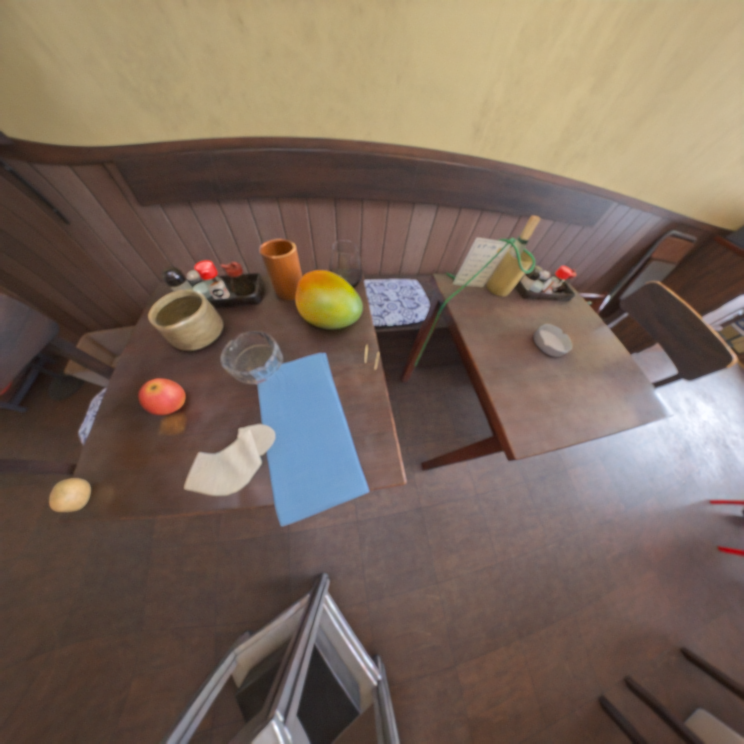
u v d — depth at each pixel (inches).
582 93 20.60
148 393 11.98
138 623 23.20
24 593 22.64
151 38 13.74
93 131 16.86
